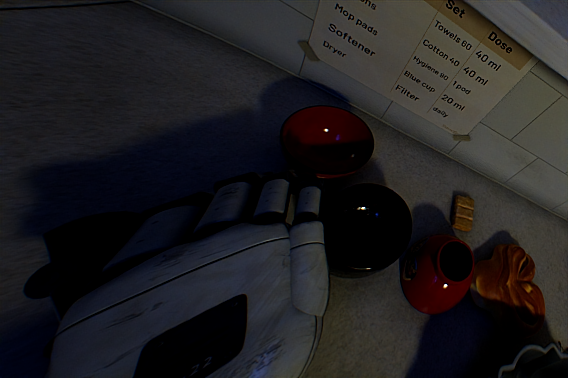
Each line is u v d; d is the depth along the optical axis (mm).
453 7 441
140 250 304
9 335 349
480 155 659
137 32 487
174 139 433
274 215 315
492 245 615
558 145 612
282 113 511
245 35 518
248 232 299
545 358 481
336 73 548
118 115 429
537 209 749
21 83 424
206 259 288
